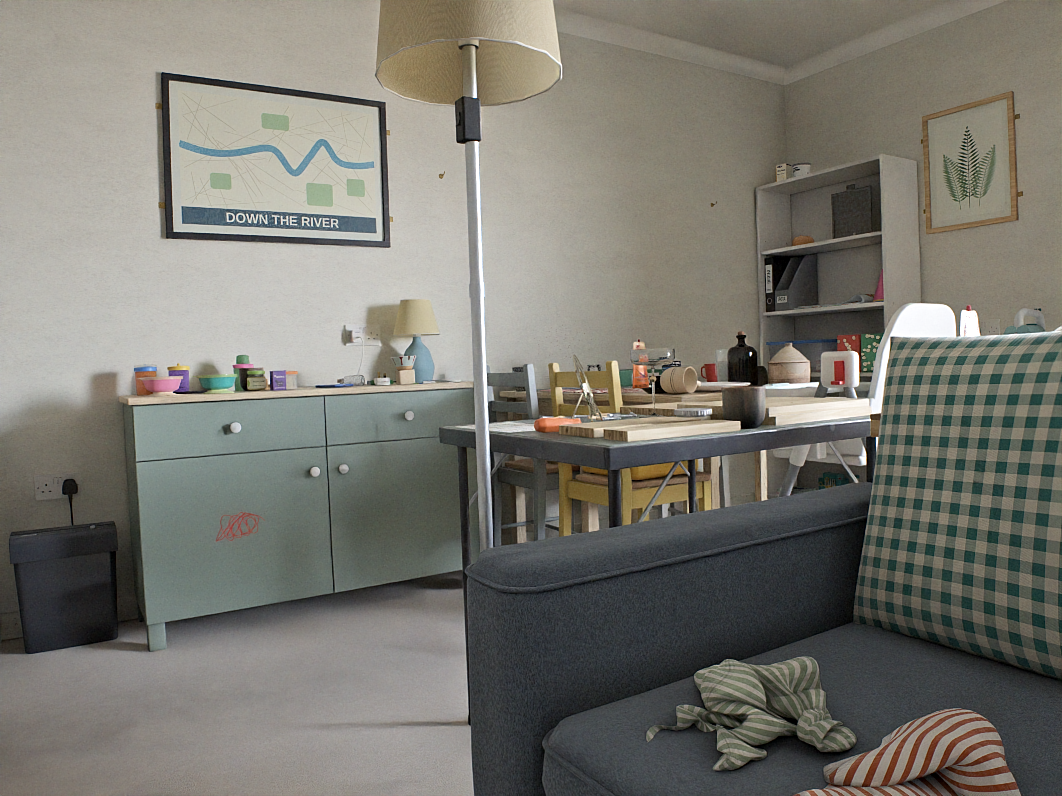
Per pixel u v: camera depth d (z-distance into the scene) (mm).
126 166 2706
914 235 3777
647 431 1365
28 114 2541
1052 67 3228
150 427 2366
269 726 1868
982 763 622
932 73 3698
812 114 4315
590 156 3753
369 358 3191
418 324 3089
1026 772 728
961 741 647
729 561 1087
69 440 2627
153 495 2373
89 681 2161
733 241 4263
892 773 653
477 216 1249
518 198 3547
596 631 967
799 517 1183
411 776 1619
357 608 2799
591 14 3631
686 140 4075
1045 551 891
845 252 4151
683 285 4075
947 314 2197
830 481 4118
